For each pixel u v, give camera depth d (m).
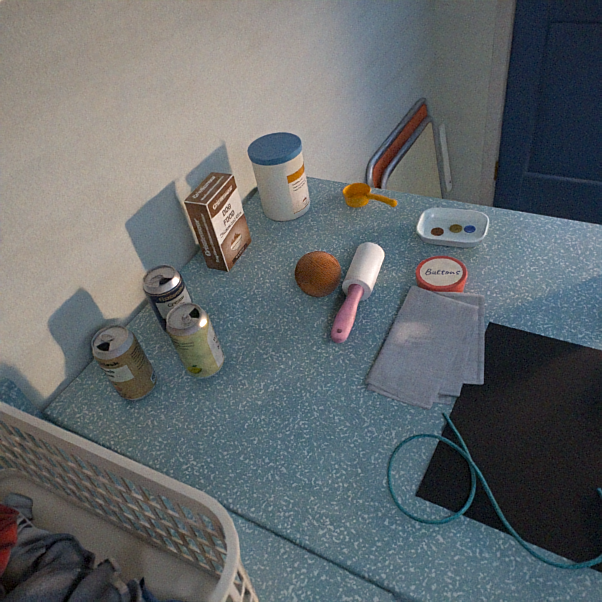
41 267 0.835
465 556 0.635
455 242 1.002
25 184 0.778
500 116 2.142
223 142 1.136
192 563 0.663
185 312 0.826
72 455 0.600
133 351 0.810
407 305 0.910
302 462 0.752
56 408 0.886
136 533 0.697
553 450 0.708
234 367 0.891
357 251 0.983
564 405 0.751
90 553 0.569
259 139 1.115
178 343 0.816
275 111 1.271
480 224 1.047
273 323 0.949
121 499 0.620
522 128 2.138
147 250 1.024
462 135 2.264
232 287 1.032
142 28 0.884
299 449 0.767
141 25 0.881
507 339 0.846
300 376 0.858
